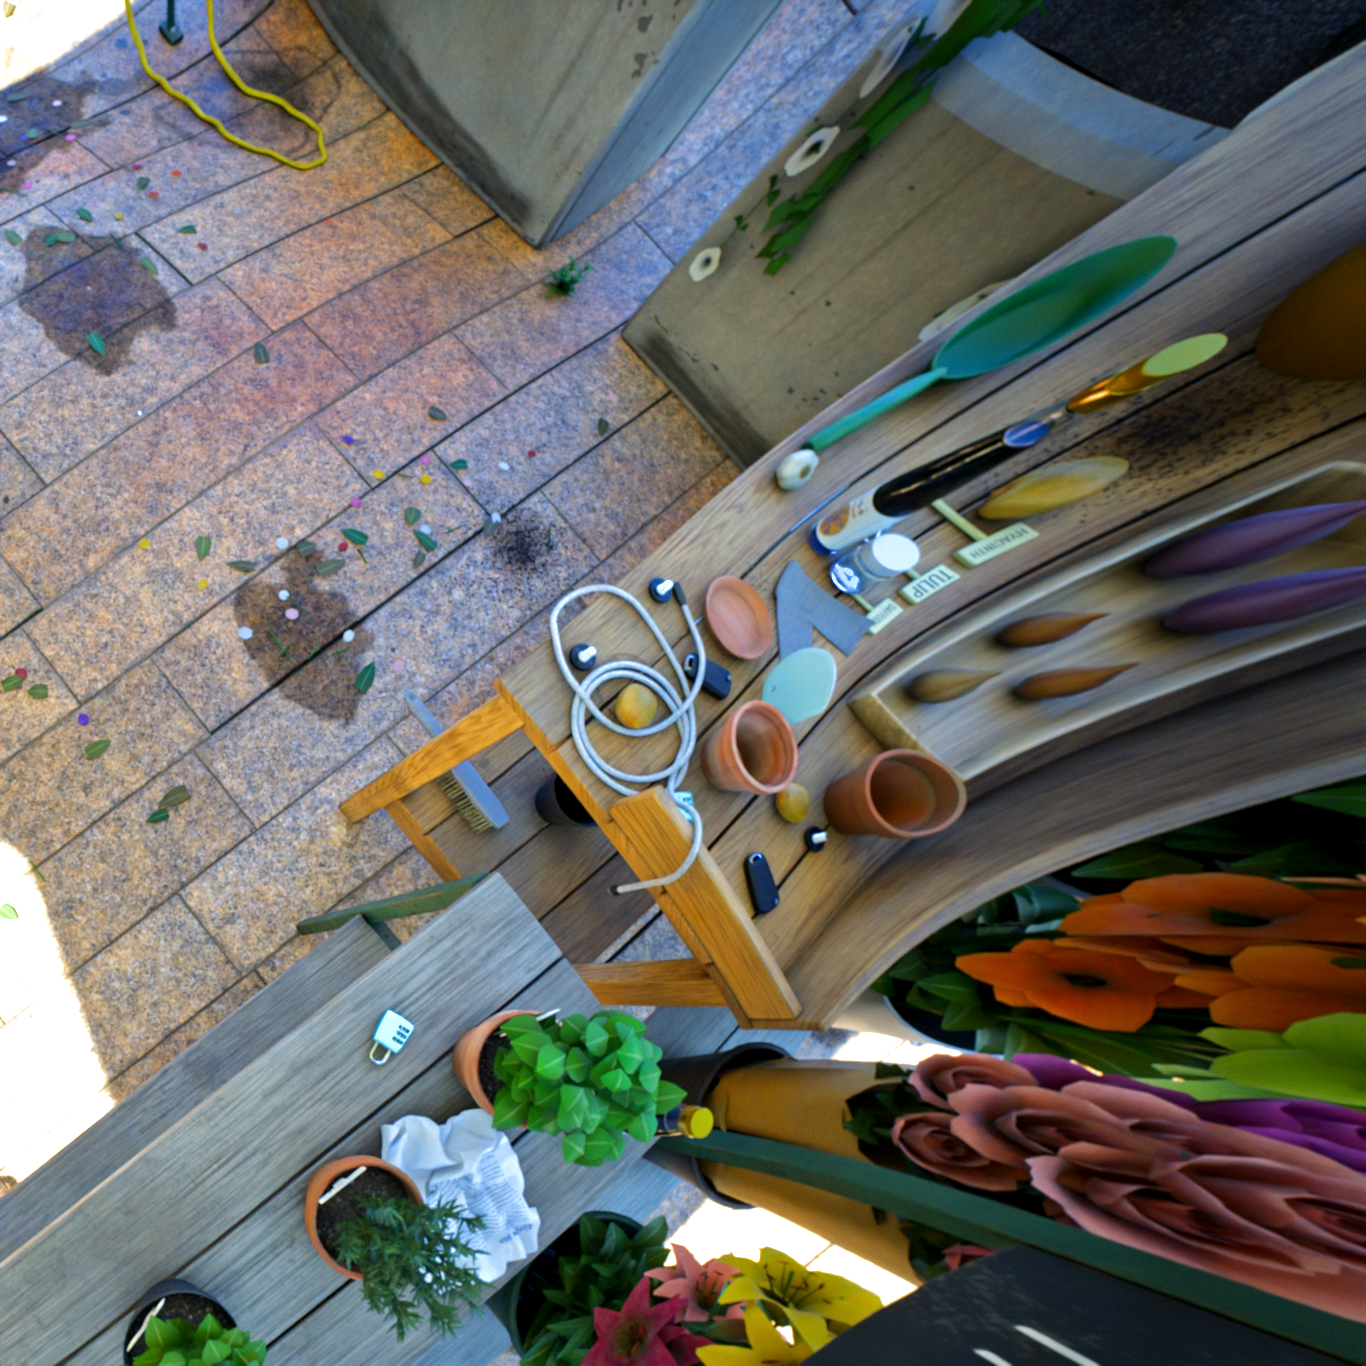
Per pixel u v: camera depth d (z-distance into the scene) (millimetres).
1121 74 1520
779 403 1786
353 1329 912
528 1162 934
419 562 1921
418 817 1600
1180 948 903
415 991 957
